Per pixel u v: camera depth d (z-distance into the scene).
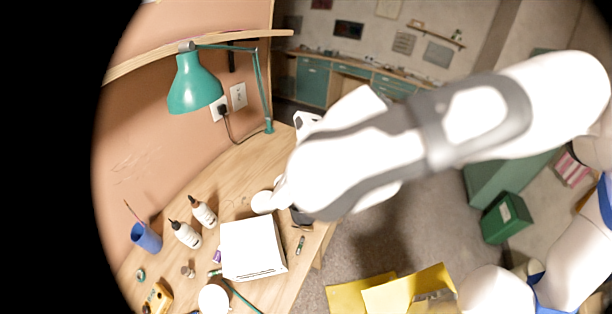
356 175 0.130
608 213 0.061
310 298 0.816
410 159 0.115
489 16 1.376
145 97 0.180
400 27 1.875
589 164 0.109
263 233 0.339
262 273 0.302
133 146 0.176
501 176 1.405
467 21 1.542
